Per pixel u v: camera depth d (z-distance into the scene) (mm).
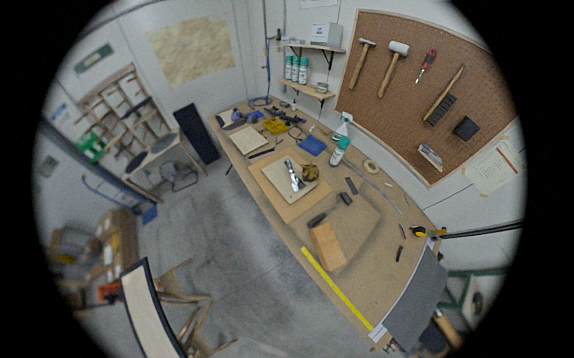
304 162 834
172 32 569
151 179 1582
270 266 1212
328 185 735
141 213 1450
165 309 791
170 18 447
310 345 685
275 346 694
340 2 303
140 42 443
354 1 255
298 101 1200
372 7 229
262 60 1202
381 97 539
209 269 1162
